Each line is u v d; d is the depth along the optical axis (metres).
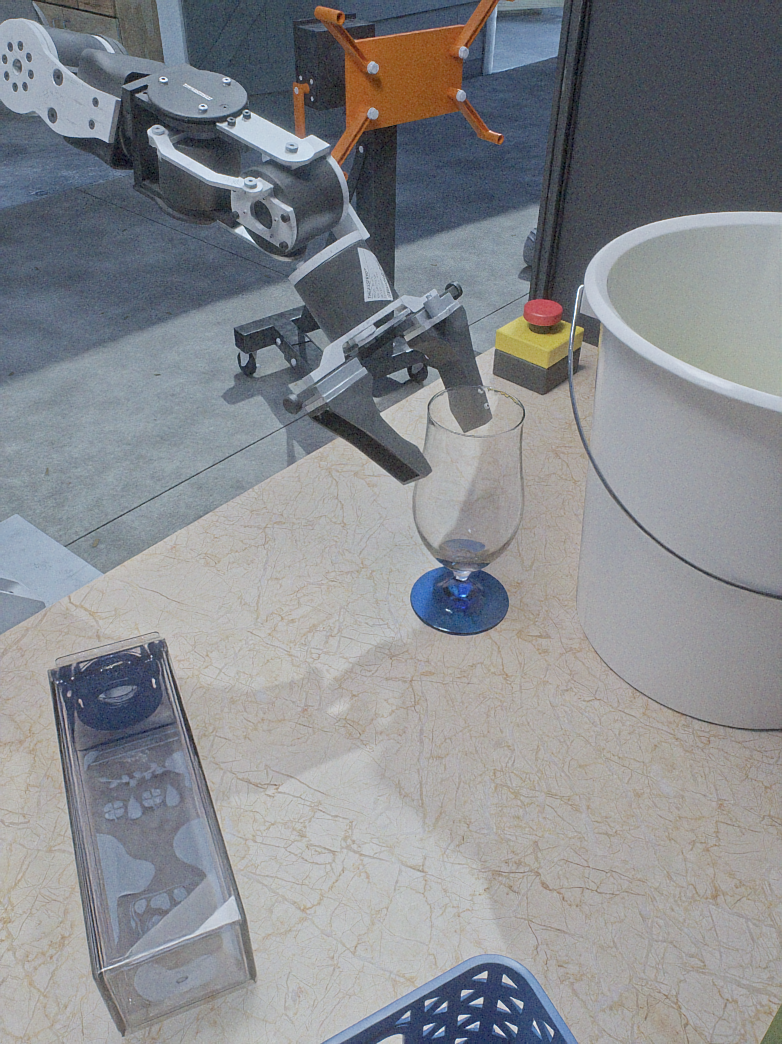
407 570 0.708
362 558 0.719
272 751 0.570
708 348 0.656
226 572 0.704
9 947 0.471
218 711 0.595
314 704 0.601
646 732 0.585
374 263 0.565
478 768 0.562
